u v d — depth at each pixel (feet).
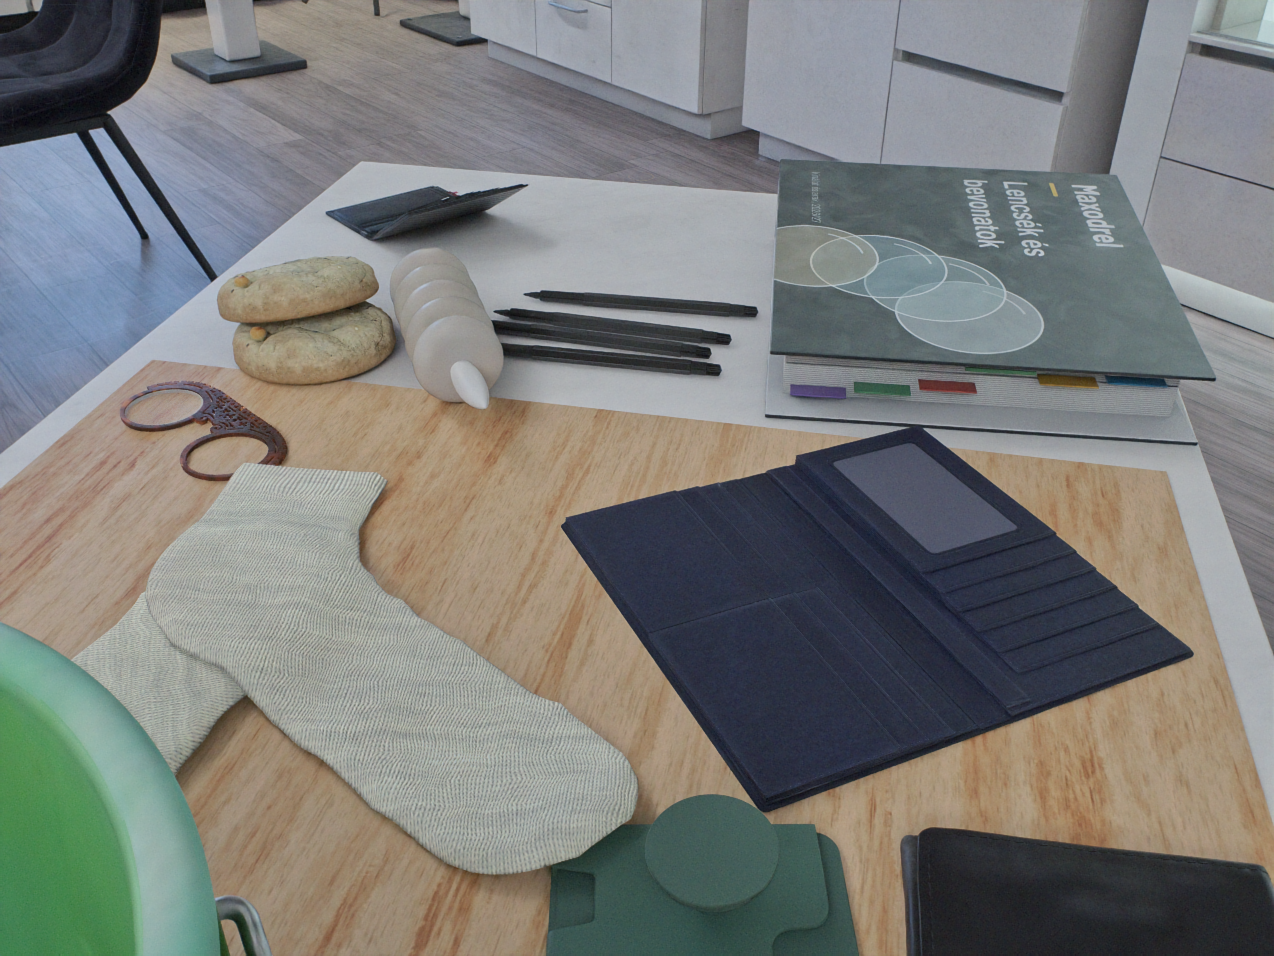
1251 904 1.222
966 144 9.008
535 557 1.775
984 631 1.622
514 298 2.540
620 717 1.499
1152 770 1.436
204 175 10.445
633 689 1.542
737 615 1.640
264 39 14.516
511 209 2.977
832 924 1.236
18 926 0.764
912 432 2.036
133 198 9.956
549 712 1.467
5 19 14.551
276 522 1.758
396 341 2.366
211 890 0.539
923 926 1.197
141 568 1.741
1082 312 2.172
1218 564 1.786
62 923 0.727
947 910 1.212
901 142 9.481
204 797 1.383
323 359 2.186
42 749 0.645
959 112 8.962
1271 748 1.473
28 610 1.659
